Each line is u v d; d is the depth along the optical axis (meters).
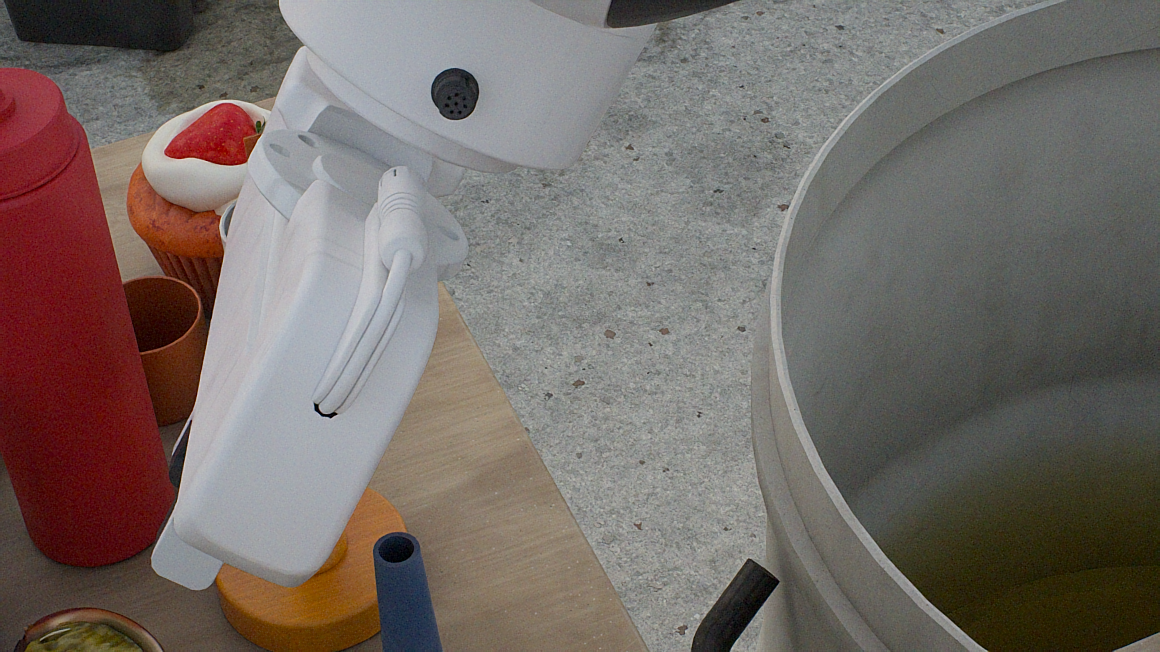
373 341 0.449
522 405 1.822
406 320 0.467
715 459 1.763
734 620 0.819
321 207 0.495
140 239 0.816
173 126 0.764
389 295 0.448
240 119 0.744
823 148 0.873
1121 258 1.074
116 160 0.855
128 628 0.632
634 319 1.898
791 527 0.769
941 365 1.070
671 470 1.756
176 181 0.738
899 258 0.987
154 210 0.749
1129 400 1.151
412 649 0.536
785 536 0.771
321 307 0.459
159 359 0.716
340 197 0.506
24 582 0.685
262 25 2.282
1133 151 1.026
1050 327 1.096
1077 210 1.044
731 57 2.196
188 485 0.474
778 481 0.786
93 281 0.620
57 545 0.682
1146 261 1.078
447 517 0.699
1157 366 1.140
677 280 1.935
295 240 0.490
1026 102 0.988
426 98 0.490
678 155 2.075
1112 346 1.117
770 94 2.144
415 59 0.487
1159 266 1.081
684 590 1.658
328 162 0.542
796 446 0.757
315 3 0.499
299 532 0.471
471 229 2.003
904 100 0.922
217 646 0.662
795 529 0.768
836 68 2.174
